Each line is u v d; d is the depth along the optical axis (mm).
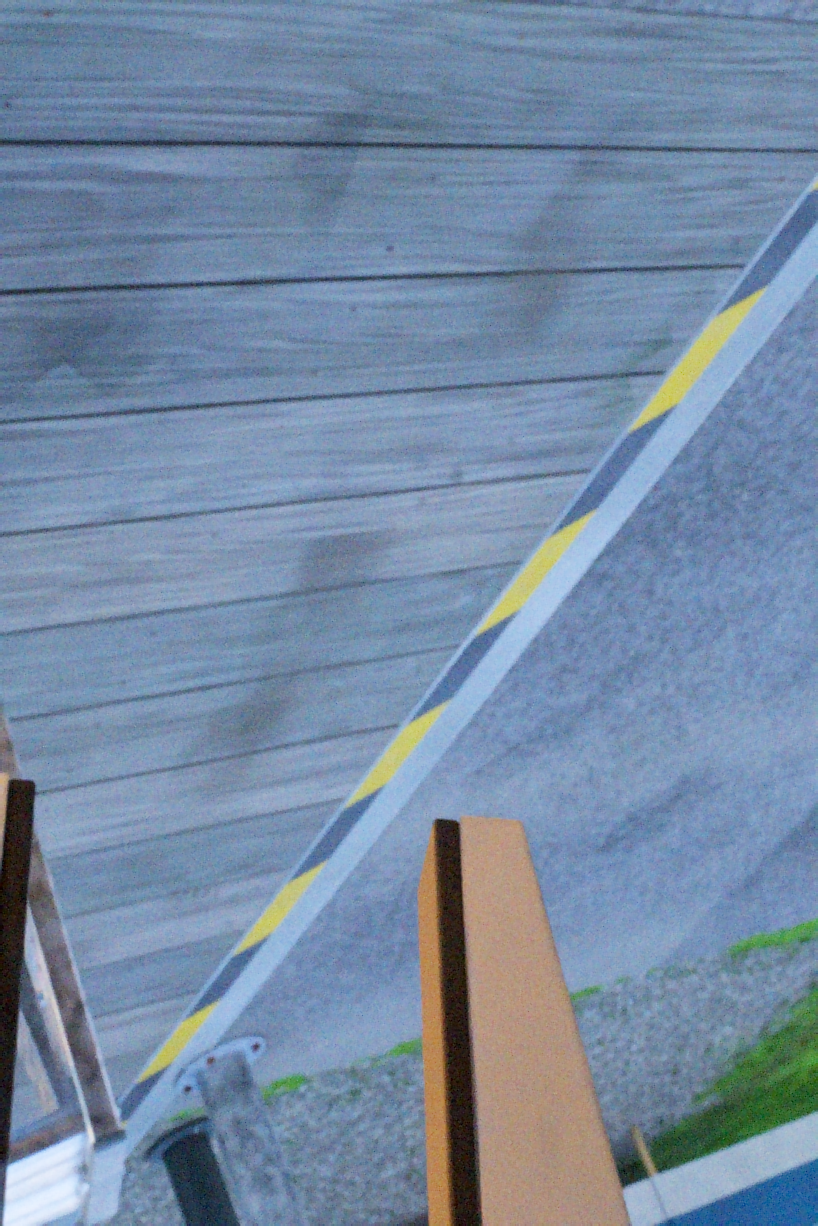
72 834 3624
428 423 3146
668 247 3084
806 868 5784
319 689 3639
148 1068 4635
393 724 3881
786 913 6031
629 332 3214
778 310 3370
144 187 2465
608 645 4050
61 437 2756
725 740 4735
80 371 2670
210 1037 4665
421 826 4303
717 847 5286
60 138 2338
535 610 3789
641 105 2789
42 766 3397
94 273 2540
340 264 2753
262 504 3105
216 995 4490
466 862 173
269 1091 5128
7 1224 2231
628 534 3730
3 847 167
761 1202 7281
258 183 2554
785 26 2801
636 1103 6922
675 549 3864
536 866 4789
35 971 2179
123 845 3750
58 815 3547
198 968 4337
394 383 3023
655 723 4464
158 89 2351
